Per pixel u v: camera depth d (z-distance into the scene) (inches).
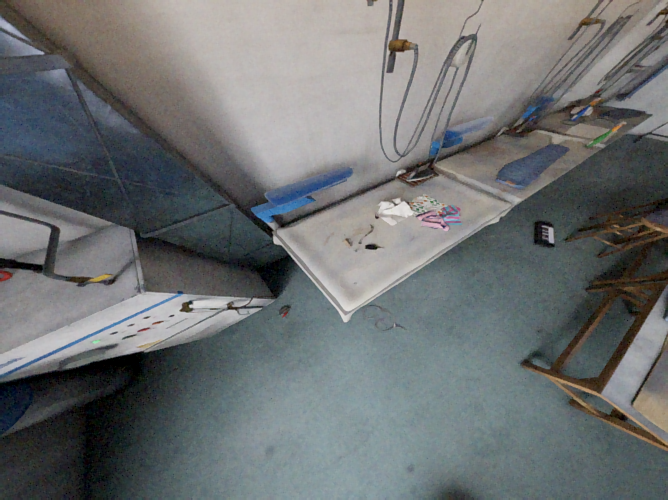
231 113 25.40
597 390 32.89
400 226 39.17
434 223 37.86
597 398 43.12
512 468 36.99
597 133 63.67
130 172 19.27
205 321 38.36
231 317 46.10
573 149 57.28
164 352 52.00
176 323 32.60
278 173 38.27
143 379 48.20
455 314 55.98
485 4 31.67
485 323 54.12
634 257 66.41
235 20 18.98
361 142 43.66
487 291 60.19
